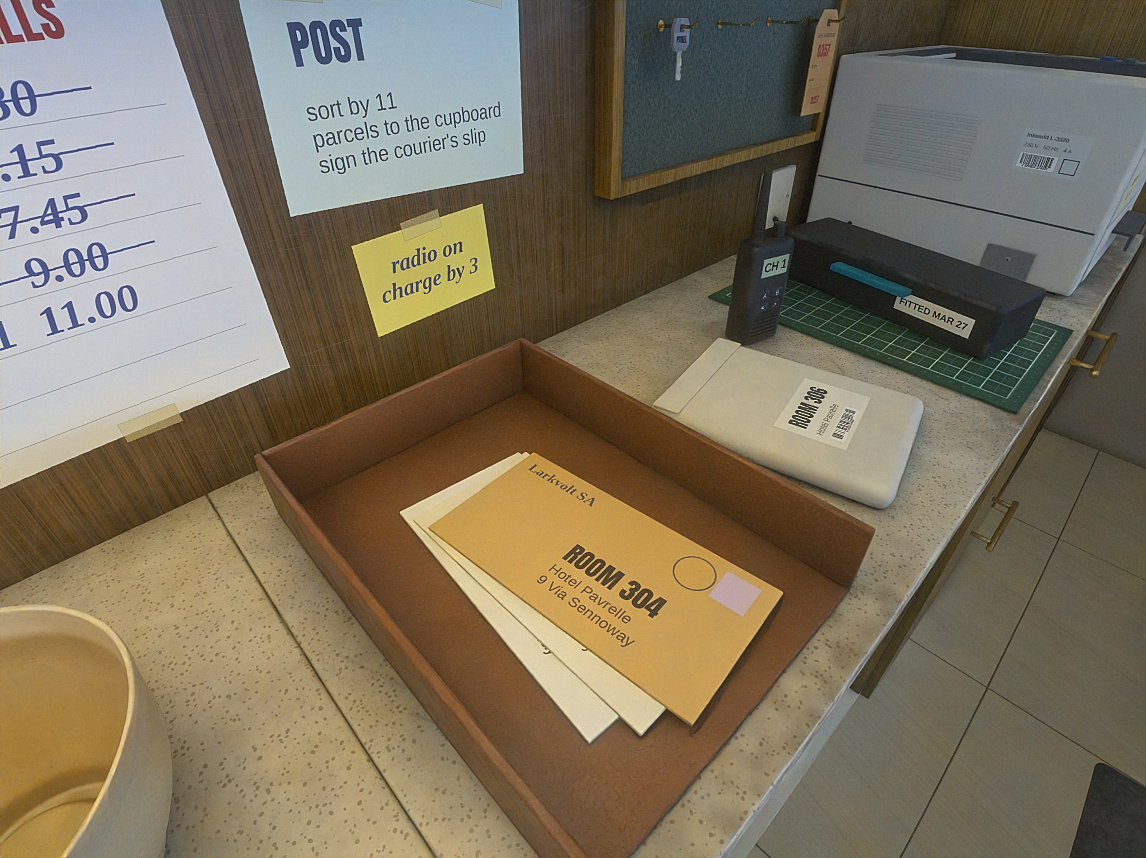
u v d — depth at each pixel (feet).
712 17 1.988
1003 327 1.942
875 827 3.400
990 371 1.955
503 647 1.147
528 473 1.516
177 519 1.458
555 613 1.174
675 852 0.876
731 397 1.722
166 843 0.883
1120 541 5.147
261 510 1.482
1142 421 5.787
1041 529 5.289
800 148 2.869
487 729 1.017
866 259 2.247
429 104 1.495
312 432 1.421
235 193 1.279
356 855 0.875
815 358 2.057
